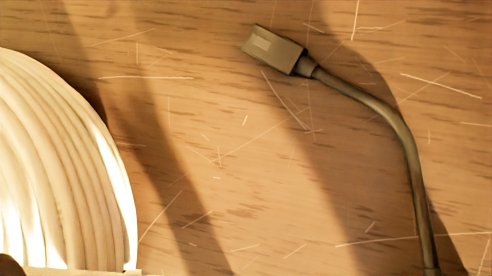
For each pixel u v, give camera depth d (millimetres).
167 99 217
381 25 183
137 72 223
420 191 169
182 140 213
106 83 230
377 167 182
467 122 171
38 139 180
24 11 250
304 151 193
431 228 163
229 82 206
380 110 177
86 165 192
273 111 198
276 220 196
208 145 208
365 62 185
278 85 197
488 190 168
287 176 195
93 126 208
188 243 211
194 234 210
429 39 176
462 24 172
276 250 196
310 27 193
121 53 227
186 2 214
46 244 175
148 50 221
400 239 178
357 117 185
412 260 176
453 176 172
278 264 195
